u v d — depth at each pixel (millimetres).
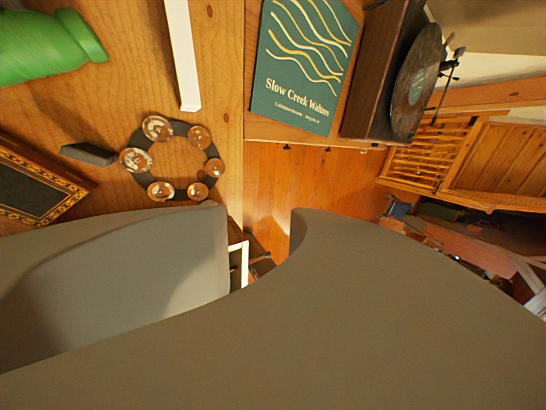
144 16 200
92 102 203
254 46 321
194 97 205
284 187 1445
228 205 371
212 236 64
